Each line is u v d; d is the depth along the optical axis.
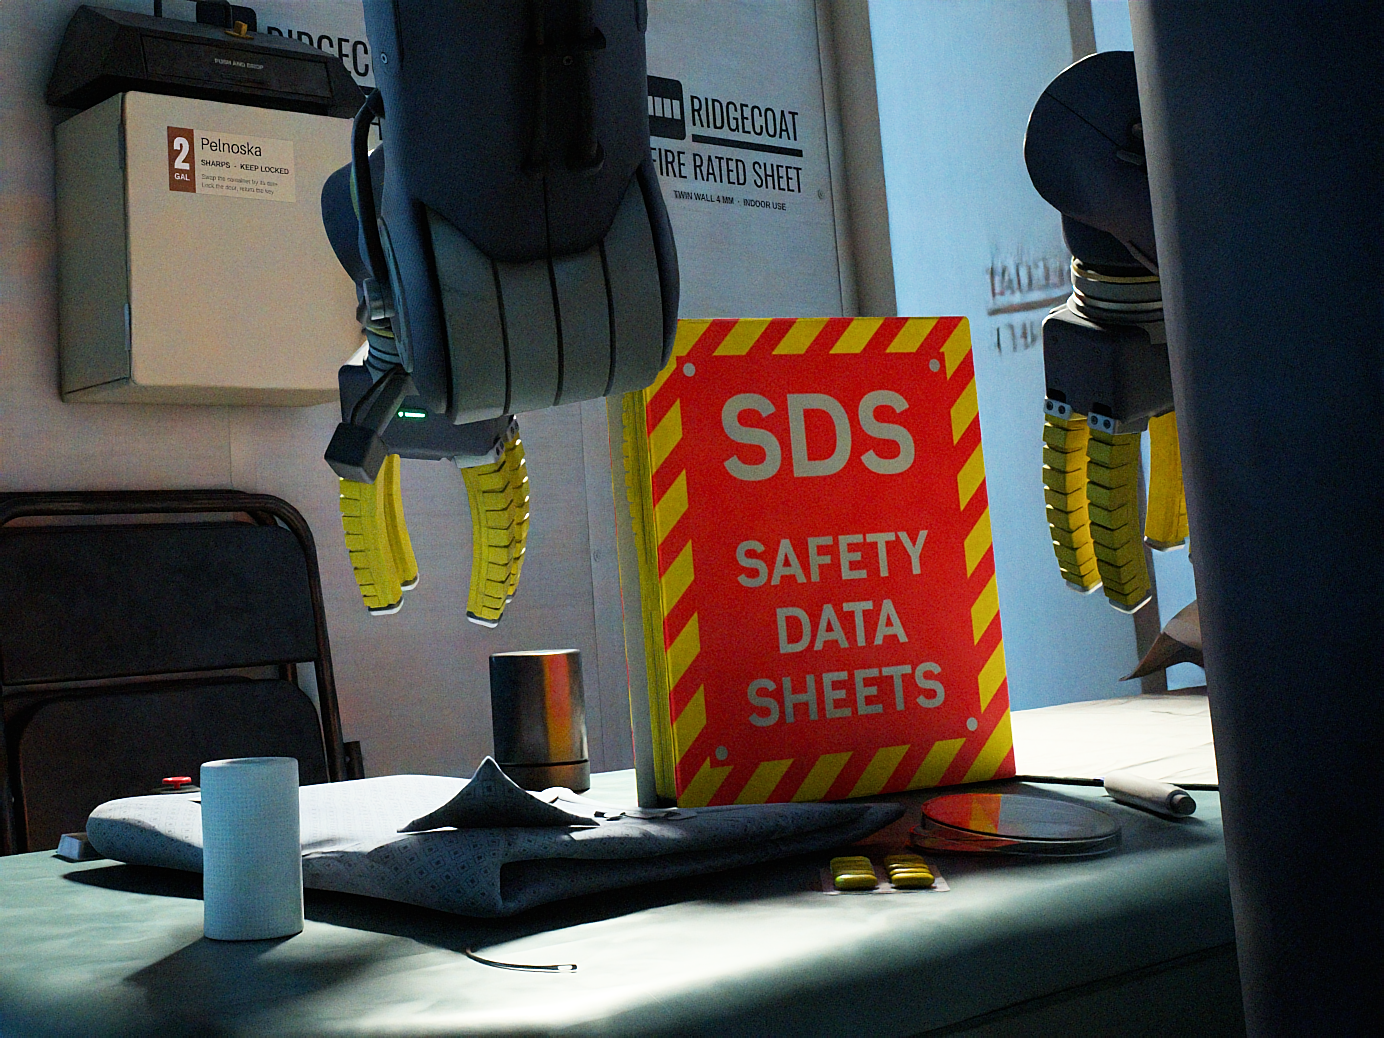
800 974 0.714
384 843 0.862
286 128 2.213
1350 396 0.390
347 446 0.986
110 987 0.729
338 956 0.763
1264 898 0.414
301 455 2.377
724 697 1.158
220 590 2.204
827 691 1.187
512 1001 0.665
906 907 0.801
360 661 2.385
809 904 0.822
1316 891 0.396
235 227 2.149
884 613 1.212
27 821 1.980
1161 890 0.856
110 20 2.156
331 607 2.370
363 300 0.695
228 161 2.156
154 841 0.999
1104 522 0.970
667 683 1.147
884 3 3.070
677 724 1.143
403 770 2.400
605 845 0.851
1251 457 0.413
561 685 1.328
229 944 0.807
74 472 2.183
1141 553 0.985
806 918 0.789
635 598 1.204
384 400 1.023
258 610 2.226
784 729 1.171
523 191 0.628
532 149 0.615
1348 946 0.388
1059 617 2.756
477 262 0.644
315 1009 0.668
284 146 2.207
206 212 2.128
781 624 1.182
